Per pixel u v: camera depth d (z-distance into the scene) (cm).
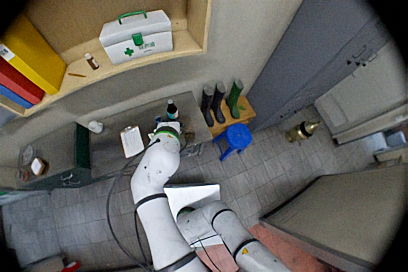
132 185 33.7
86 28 32.4
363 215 46.5
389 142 195.5
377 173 66.4
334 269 77.1
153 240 23.9
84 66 39.8
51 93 33.1
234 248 29.1
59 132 70.4
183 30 51.3
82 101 65.2
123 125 87.5
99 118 87.5
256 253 23.5
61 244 97.8
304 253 114.7
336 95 158.8
